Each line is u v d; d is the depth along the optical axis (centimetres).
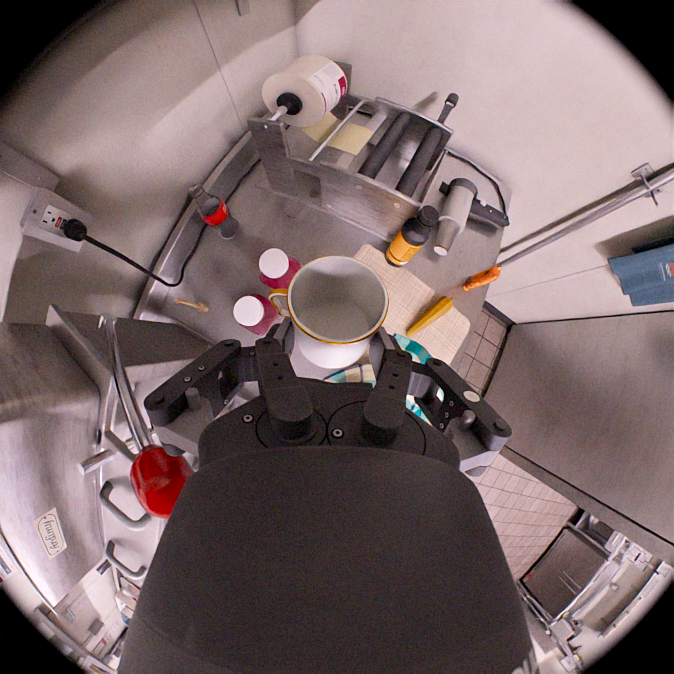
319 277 16.7
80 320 18.5
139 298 43.1
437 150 38.9
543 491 142.0
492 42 13.3
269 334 13.5
